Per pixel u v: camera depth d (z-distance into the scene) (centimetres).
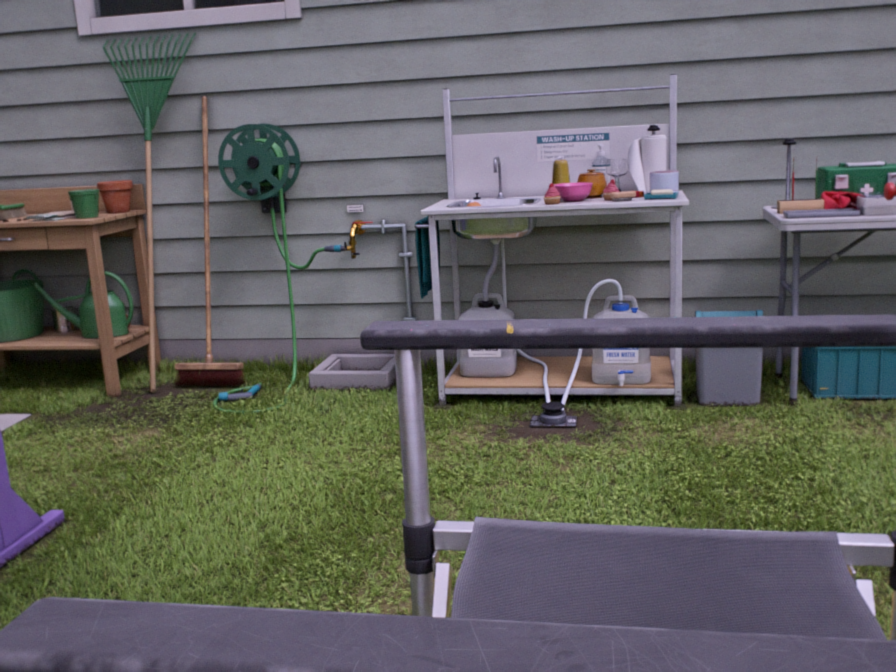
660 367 381.9
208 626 35.5
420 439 88.2
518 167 391.0
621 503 269.5
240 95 419.9
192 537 267.2
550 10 385.8
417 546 90.0
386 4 398.4
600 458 310.5
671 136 375.6
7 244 409.2
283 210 414.2
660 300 405.6
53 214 407.3
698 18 375.6
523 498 281.5
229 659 33.2
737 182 388.2
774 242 390.3
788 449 309.2
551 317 416.1
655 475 289.9
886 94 369.7
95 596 232.6
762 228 390.4
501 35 392.4
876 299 388.4
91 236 400.1
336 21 403.7
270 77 414.7
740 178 386.6
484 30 392.3
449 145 393.4
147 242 416.8
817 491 270.9
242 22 410.6
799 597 74.3
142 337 441.4
